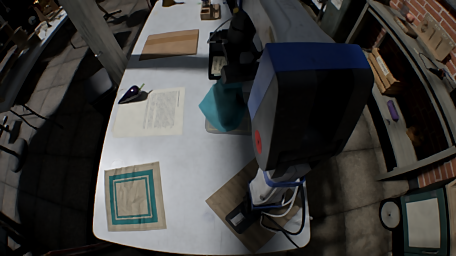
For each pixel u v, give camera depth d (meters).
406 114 1.067
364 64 0.106
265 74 0.123
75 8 0.444
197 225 0.476
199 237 0.459
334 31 1.580
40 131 1.504
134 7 2.517
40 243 0.945
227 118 0.559
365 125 1.366
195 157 0.570
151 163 0.564
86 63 1.931
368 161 1.216
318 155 0.158
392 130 1.015
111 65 0.760
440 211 0.425
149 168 0.557
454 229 0.291
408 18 0.819
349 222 1.023
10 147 1.424
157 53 0.794
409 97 1.090
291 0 0.145
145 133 0.614
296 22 0.129
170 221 0.482
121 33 2.150
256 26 0.188
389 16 0.837
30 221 1.032
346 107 0.118
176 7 1.008
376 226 0.965
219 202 0.493
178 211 0.496
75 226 1.069
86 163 1.324
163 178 0.542
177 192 0.522
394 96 1.154
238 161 0.558
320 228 1.036
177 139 0.600
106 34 0.636
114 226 0.469
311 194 1.154
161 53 0.791
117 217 0.483
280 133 0.129
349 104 0.117
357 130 1.350
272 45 0.109
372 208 1.038
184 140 0.597
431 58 0.645
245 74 0.321
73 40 2.296
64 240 0.999
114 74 0.823
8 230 0.927
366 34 1.567
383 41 1.278
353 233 0.978
